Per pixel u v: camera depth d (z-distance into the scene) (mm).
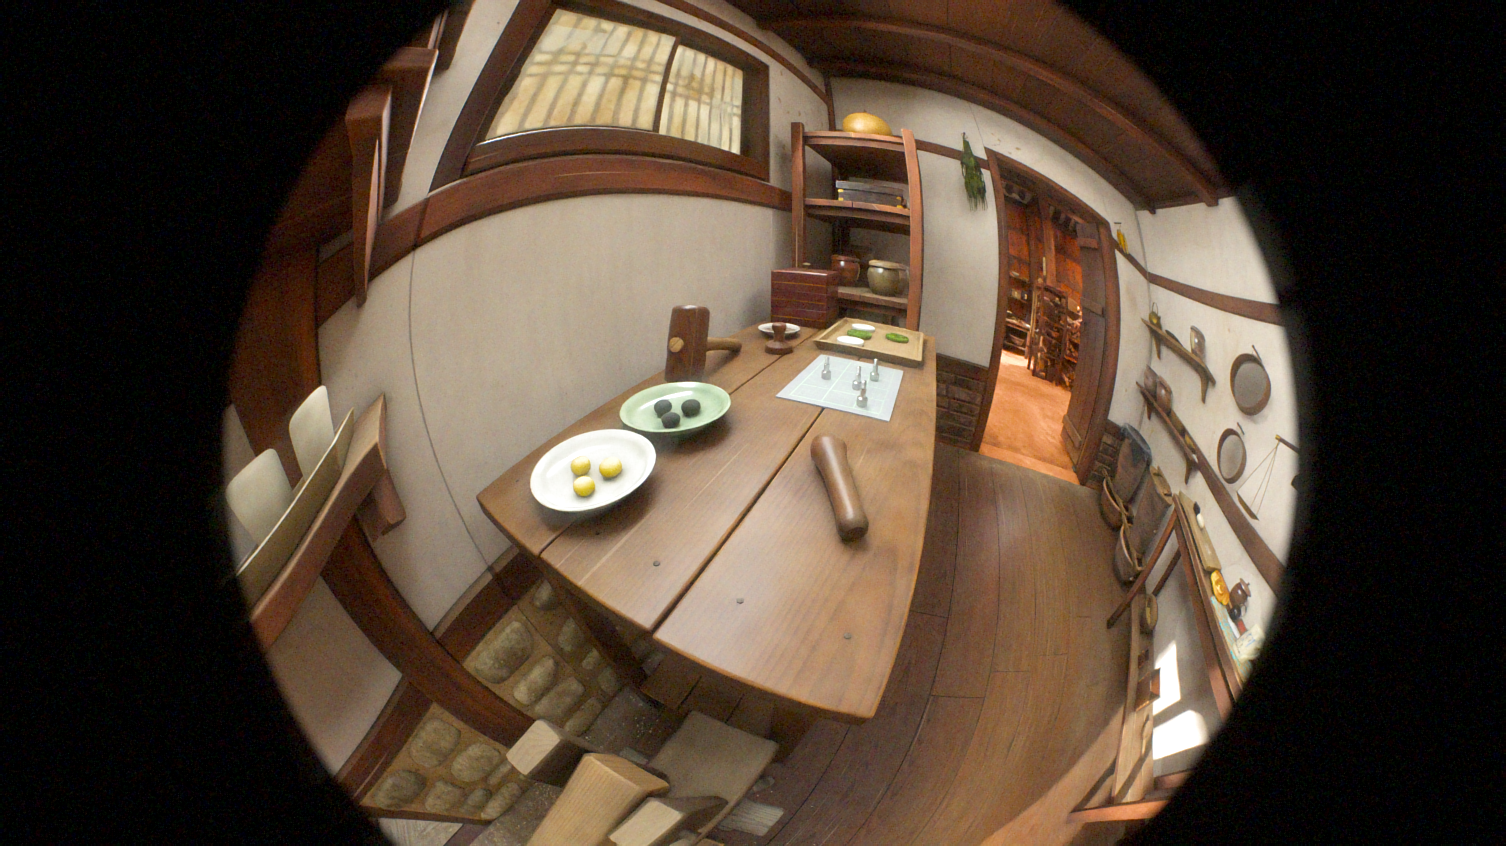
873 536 325
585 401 606
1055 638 772
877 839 263
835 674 209
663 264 685
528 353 457
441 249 209
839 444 390
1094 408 1448
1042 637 811
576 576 275
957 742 572
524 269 388
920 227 867
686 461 428
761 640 236
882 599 263
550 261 429
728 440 467
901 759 583
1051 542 1230
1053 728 364
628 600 261
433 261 205
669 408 501
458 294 286
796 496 376
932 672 851
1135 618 385
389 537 209
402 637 160
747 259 991
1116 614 578
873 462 426
